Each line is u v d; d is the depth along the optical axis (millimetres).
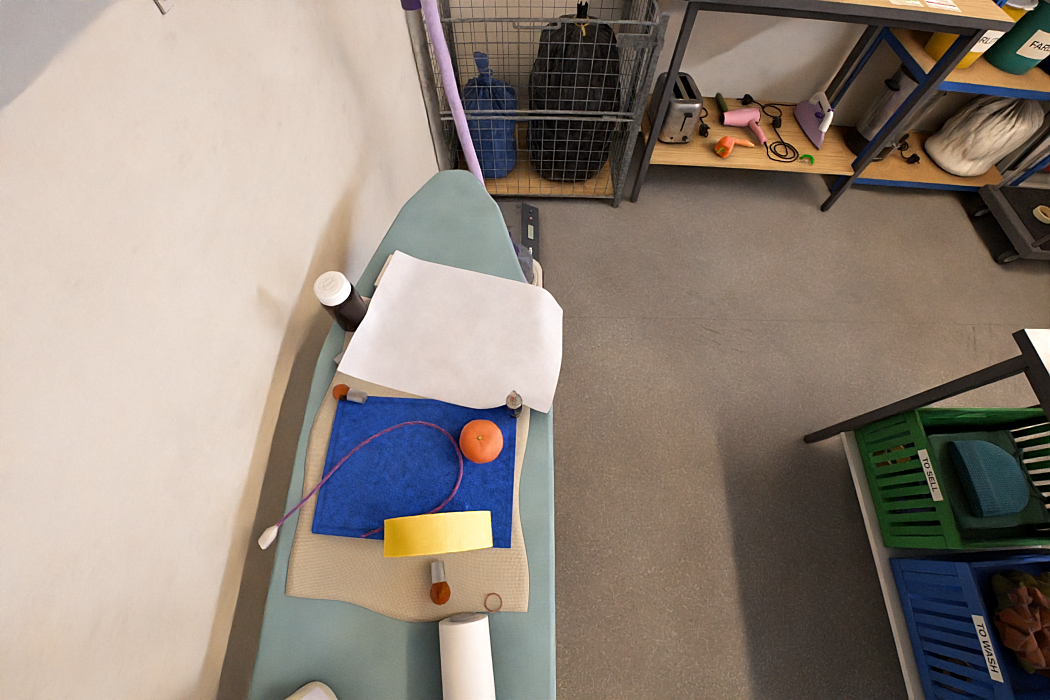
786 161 1652
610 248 1756
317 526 456
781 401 1449
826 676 1072
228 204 473
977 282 1686
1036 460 1329
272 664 398
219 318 465
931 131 1985
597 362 1524
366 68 879
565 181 1824
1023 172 1919
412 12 664
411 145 1271
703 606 1166
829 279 1689
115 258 330
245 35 481
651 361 1524
